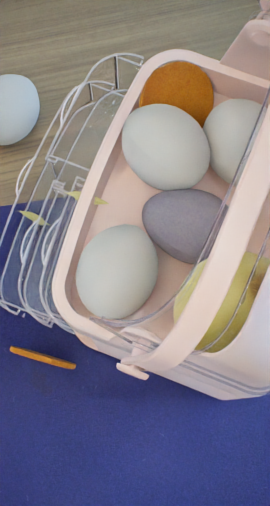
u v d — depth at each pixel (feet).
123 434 2.306
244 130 1.784
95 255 1.736
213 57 2.566
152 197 1.822
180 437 2.304
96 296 1.726
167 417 2.316
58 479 2.280
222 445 2.299
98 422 2.313
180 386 2.335
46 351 2.357
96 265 1.724
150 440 2.302
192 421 2.314
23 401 2.326
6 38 2.579
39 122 2.520
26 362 2.350
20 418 2.316
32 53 2.569
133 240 1.751
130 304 1.741
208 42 2.576
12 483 2.278
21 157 2.495
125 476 2.281
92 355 2.354
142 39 2.579
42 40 2.578
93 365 2.348
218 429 2.309
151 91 1.891
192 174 1.780
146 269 1.742
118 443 2.301
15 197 2.468
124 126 1.841
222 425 2.311
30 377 2.341
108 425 2.311
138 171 1.814
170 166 1.757
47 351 2.357
